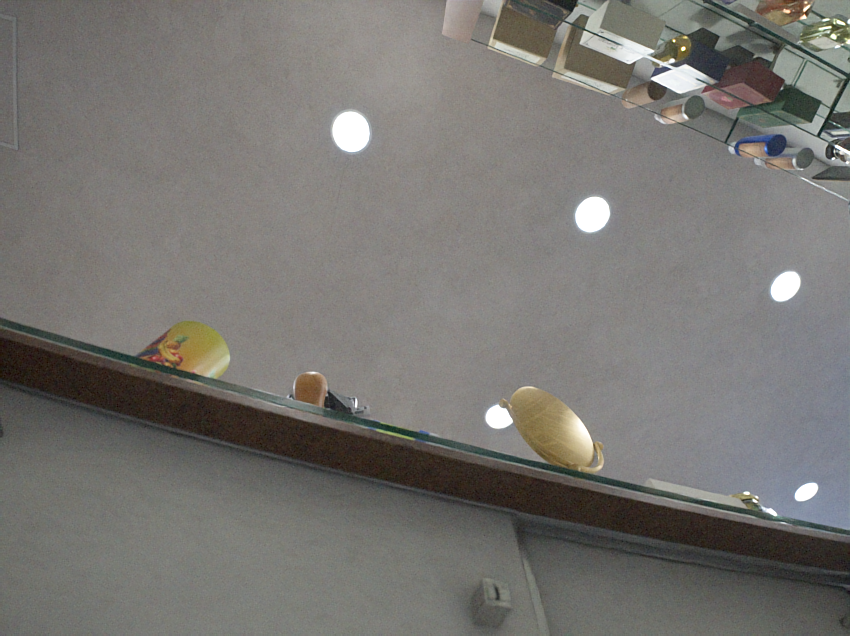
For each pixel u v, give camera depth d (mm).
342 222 1907
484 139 1768
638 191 1855
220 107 1708
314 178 1828
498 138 1766
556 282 2028
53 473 246
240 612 211
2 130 1719
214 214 1887
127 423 305
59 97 1677
